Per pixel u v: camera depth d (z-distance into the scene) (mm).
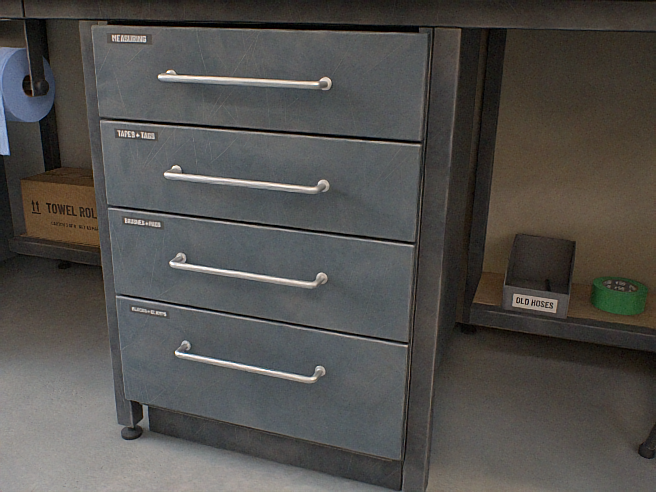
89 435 1358
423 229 1006
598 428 1421
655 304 1621
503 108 1701
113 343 1281
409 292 1021
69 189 1923
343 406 1124
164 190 1111
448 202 987
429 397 1090
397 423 1099
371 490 1216
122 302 1214
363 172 987
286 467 1274
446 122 946
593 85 1617
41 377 1573
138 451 1311
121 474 1243
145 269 1174
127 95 1079
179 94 1047
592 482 1250
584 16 849
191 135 1062
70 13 1093
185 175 1042
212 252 1117
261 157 1034
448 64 921
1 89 1167
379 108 950
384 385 1085
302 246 1057
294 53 966
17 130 2234
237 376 1179
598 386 1590
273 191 1045
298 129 1000
